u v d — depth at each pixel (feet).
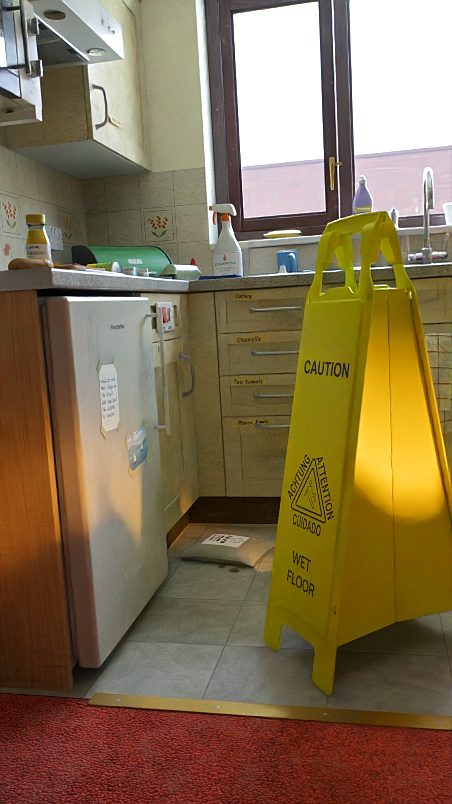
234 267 8.073
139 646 5.394
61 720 4.475
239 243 9.359
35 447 4.580
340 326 4.690
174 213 9.523
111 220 9.723
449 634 5.299
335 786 3.720
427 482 4.841
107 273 5.330
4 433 4.612
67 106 7.523
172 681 4.858
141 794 3.746
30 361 4.497
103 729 4.352
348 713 4.351
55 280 4.416
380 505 4.708
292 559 5.014
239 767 3.919
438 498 4.884
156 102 9.379
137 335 5.765
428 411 4.779
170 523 6.865
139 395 5.773
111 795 3.751
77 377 4.585
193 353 7.769
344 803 3.591
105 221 9.743
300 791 3.698
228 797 3.684
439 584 4.968
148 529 5.905
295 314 7.495
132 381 5.617
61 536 4.759
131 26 8.908
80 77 7.447
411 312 4.653
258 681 4.793
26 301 4.441
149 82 9.359
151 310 6.542
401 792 3.647
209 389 7.792
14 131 7.689
